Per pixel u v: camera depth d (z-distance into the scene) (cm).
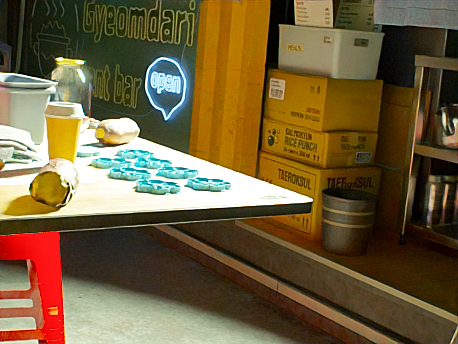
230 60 347.6
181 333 285.9
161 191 145.1
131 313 300.9
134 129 198.4
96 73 460.3
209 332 289.0
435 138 317.7
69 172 134.4
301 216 325.2
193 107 371.9
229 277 350.6
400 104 348.8
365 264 295.1
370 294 283.6
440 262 306.0
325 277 303.2
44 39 526.2
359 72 321.2
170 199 141.9
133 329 285.9
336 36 312.7
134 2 422.0
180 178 160.2
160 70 400.9
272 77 342.7
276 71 341.4
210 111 366.0
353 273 285.6
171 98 392.5
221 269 355.6
